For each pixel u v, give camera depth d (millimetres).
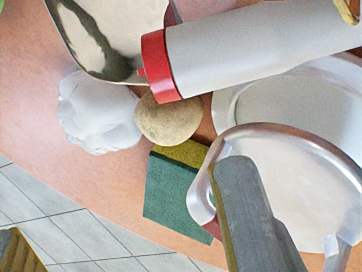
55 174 640
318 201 366
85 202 655
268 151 353
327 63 361
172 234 618
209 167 163
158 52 292
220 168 159
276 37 282
